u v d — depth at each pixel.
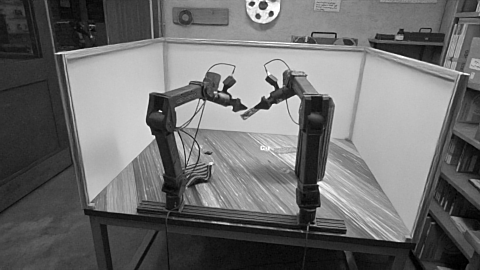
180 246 2.003
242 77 1.882
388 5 2.265
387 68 1.407
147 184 1.329
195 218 1.112
